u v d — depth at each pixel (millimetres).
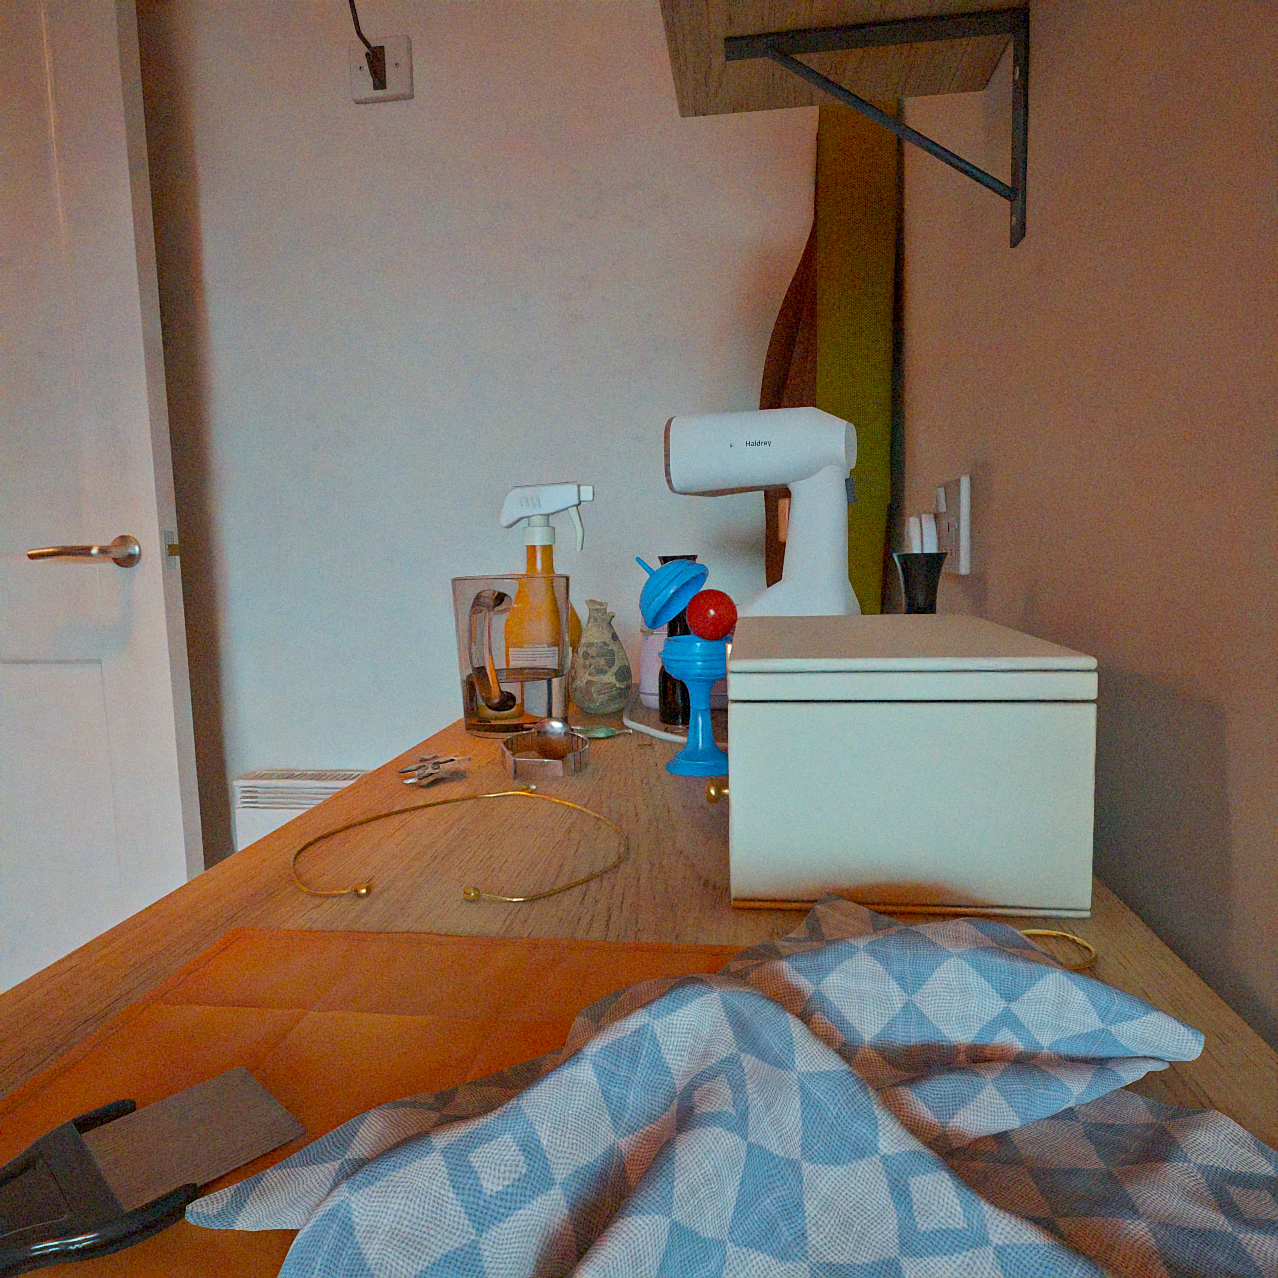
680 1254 176
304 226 1469
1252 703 327
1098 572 472
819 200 1109
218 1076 263
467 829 507
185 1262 200
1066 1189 214
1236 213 334
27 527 1385
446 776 622
